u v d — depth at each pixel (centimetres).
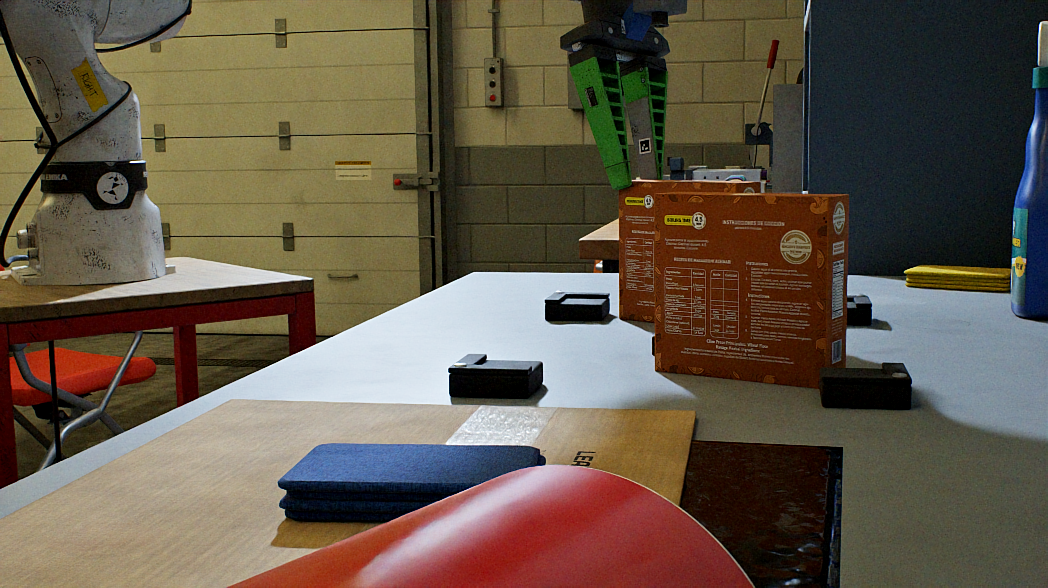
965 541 51.2
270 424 72.1
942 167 148.9
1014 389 81.0
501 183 644.4
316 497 53.5
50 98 139.8
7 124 690.3
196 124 667.3
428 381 86.7
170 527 53.1
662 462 62.6
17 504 58.4
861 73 149.4
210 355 617.6
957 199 149.1
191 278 146.1
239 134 663.1
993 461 63.5
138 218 145.0
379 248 655.5
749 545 51.2
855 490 58.8
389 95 643.5
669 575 23.1
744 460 64.5
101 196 140.9
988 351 95.1
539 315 117.7
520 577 21.0
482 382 80.7
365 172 651.5
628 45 114.2
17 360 302.2
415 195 647.7
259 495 57.7
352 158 652.0
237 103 660.9
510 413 74.1
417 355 97.1
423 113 641.0
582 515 23.7
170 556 49.4
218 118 664.3
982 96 146.9
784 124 336.6
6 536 52.1
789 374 83.2
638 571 22.7
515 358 95.2
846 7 148.8
